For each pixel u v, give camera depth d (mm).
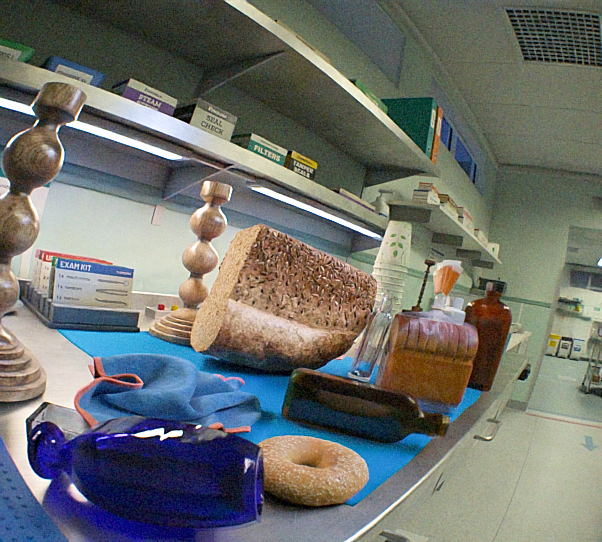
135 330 624
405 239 889
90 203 782
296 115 1191
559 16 1281
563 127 2539
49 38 565
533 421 2996
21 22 488
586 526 1106
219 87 988
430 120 1433
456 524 1302
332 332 569
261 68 886
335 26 1356
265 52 797
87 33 634
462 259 3125
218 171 824
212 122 797
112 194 818
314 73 877
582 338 8563
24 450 183
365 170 1669
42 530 113
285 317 540
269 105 1138
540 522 1239
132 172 851
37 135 258
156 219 928
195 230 658
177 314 651
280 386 502
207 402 335
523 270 3582
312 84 944
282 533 180
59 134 676
